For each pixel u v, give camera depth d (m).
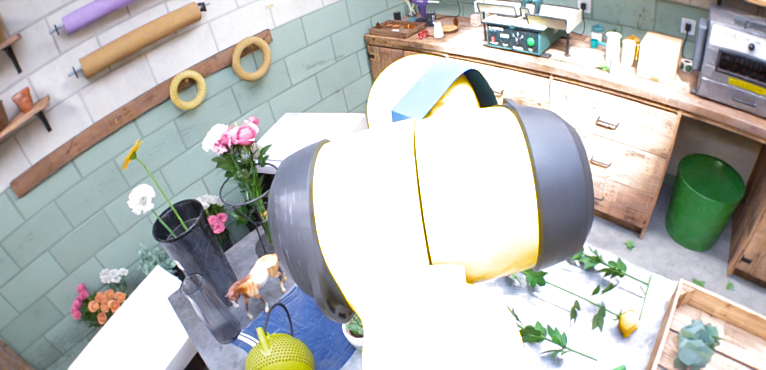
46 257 1.558
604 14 1.961
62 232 1.606
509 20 1.981
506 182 0.197
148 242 2.019
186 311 1.013
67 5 1.327
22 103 1.207
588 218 0.196
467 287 0.208
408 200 0.204
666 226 1.918
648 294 0.777
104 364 1.010
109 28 1.521
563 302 0.831
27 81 1.291
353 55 2.744
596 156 1.887
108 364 1.011
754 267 1.374
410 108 0.272
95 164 1.670
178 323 1.148
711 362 0.586
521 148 0.202
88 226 1.715
